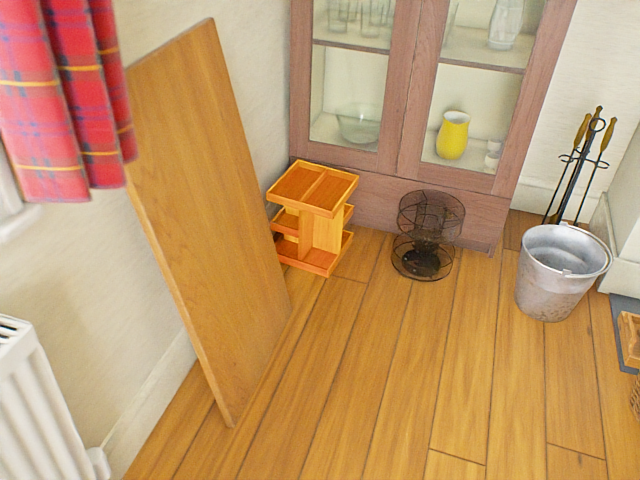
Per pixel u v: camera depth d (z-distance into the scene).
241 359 1.451
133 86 1.002
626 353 1.650
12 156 0.725
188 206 1.184
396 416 1.490
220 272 1.325
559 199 2.196
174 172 1.131
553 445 1.445
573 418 1.511
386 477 1.356
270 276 1.597
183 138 1.155
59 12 0.649
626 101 1.923
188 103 1.167
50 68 0.651
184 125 1.157
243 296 1.444
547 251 1.852
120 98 0.800
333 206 1.788
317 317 1.761
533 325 1.774
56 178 0.746
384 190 1.965
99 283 1.085
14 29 0.614
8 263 0.846
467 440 1.444
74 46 0.674
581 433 1.477
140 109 1.023
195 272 1.222
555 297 1.691
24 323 0.792
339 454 1.398
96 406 1.178
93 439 1.197
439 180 1.874
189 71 1.166
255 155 1.754
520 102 1.635
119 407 1.274
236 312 1.412
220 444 1.406
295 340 1.683
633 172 1.873
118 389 1.250
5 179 0.777
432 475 1.365
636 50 1.822
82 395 1.118
